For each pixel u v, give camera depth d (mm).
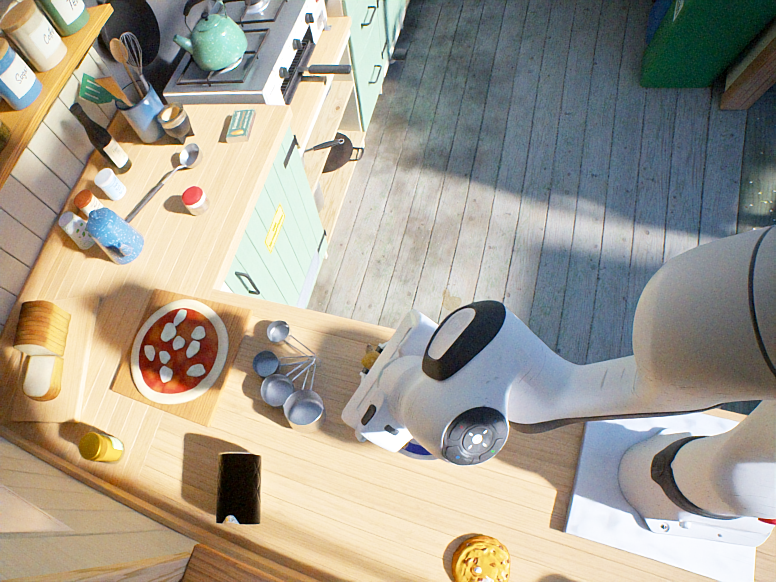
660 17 1747
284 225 1464
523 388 441
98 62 1272
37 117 952
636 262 1589
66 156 1280
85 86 1189
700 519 573
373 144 2169
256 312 1049
